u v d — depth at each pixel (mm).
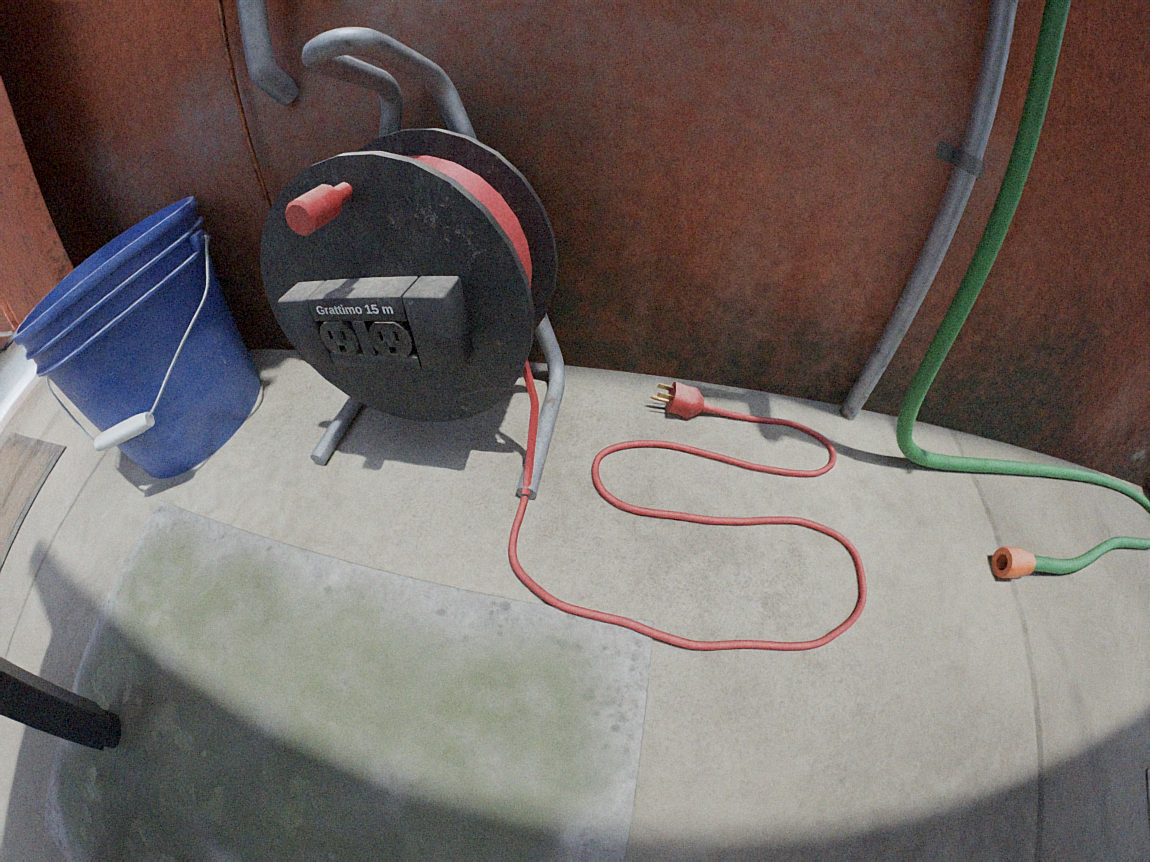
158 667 231
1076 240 176
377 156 185
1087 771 121
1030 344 284
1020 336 284
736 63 204
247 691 233
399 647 266
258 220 352
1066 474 341
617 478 366
